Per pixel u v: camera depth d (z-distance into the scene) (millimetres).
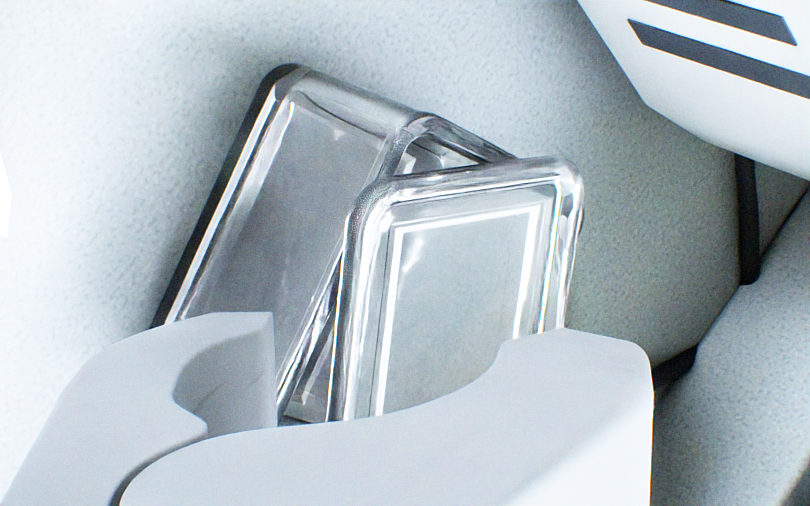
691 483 515
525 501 207
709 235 530
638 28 411
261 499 205
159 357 254
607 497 231
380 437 222
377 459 216
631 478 241
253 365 277
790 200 553
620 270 506
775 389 518
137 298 391
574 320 499
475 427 225
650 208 505
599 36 465
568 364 257
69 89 361
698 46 395
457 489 207
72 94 361
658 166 501
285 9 391
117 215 379
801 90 378
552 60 456
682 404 533
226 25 382
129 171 378
